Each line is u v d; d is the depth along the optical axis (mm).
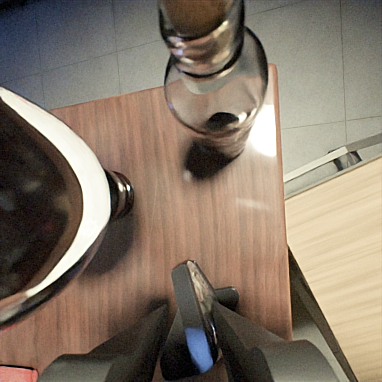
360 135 780
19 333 177
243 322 85
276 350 53
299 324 871
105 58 1032
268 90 117
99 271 153
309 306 579
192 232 133
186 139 131
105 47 1028
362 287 248
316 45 799
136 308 147
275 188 119
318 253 258
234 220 126
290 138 841
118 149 143
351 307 252
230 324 84
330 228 253
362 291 248
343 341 256
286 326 122
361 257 247
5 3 1143
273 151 118
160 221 138
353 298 251
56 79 1113
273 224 121
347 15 769
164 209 137
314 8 794
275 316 123
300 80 820
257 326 81
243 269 126
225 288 128
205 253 132
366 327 249
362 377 253
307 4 799
